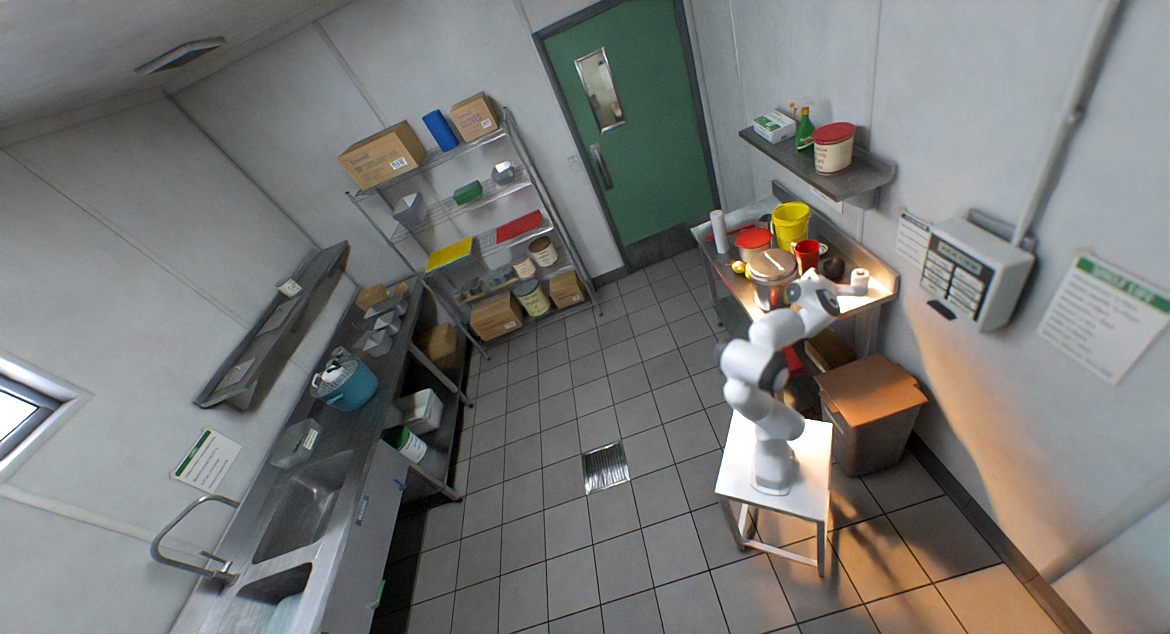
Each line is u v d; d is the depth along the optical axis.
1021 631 1.547
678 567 2.097
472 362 3.937
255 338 2.470
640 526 2.309
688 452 2.519
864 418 1.713
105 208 2.034
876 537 1.901
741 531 1.991
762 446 1.477
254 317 2.577
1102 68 0.813
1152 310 0.881
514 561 2.418
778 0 1.773
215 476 2.048
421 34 2.600
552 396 3.255
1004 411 1.412
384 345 2.821
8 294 1.614
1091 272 0.970
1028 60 0.933
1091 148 0.881
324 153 2.933
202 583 1.828
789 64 1.879
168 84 2.514
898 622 1.679
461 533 2.675
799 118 1.972
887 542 1.874
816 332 1.371
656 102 3.094
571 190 3.415
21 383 1.616
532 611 2.192
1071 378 1.127
